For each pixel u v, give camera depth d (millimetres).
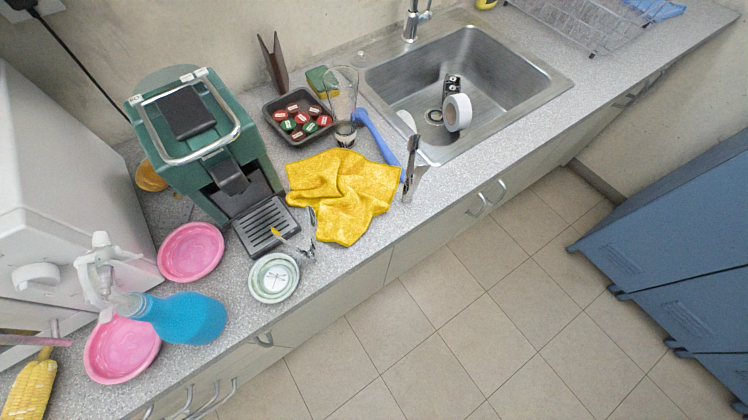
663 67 869
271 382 1247
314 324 1015
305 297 538
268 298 523
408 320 1363
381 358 1289
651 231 1088
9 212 321
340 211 610
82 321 490
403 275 1463
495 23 943
